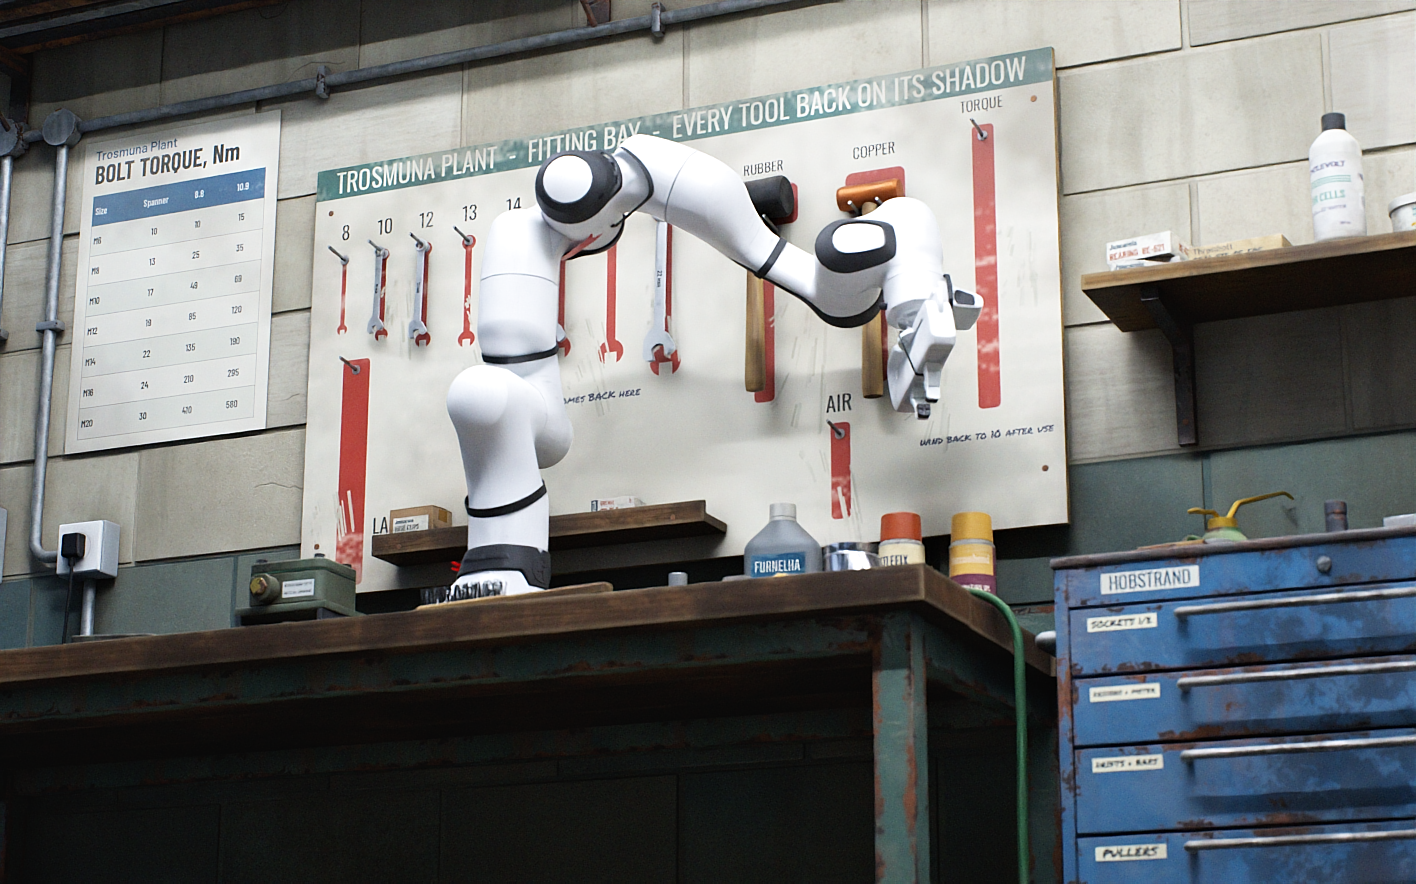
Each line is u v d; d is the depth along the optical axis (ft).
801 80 13.925
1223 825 10.472
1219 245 12.154
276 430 14.744
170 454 14.974
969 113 13.339
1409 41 12.628
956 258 13.172
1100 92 13.218
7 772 14.549
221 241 15.180
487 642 11.273
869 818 12.774
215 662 11.724
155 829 14.404
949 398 13.003
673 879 13.098
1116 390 12.809
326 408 14.473
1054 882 12.046
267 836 14.111
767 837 12.961
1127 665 10.786
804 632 10.790
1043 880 12.069
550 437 12.575
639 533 13.320
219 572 14.654
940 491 12.902
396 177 14.662
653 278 13.844
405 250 14.518
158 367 15.141
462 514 13.960
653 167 12.612
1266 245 12.048
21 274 15.751
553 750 13.264
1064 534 12.727
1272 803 10.414
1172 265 12.093
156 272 15.315
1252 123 12.854
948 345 11.984
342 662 11.641
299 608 12.328
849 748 12.895
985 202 13.183
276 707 12.745
